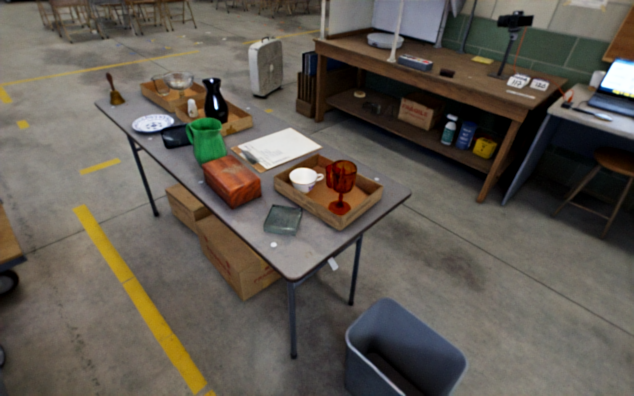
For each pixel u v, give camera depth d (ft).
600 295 5.869
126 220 6.722
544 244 6.812
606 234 7.156
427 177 8.524
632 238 7.098
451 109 9.884
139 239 6.338
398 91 10.906
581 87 7.174
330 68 10.798
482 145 8.025
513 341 5.098
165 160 4.163
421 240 6.717
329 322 5.189
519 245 6.751
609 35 6.820
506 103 6.388
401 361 4.488
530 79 7.316
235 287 5.381
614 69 6.475
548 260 6.467
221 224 5.702
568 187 8.505
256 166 4.148
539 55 7.799
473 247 6.638
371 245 6.535
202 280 5.681
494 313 5.469
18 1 22.761
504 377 4.664
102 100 5.439
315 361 4.704
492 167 7.181
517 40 7.983
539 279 6.083
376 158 9.125
